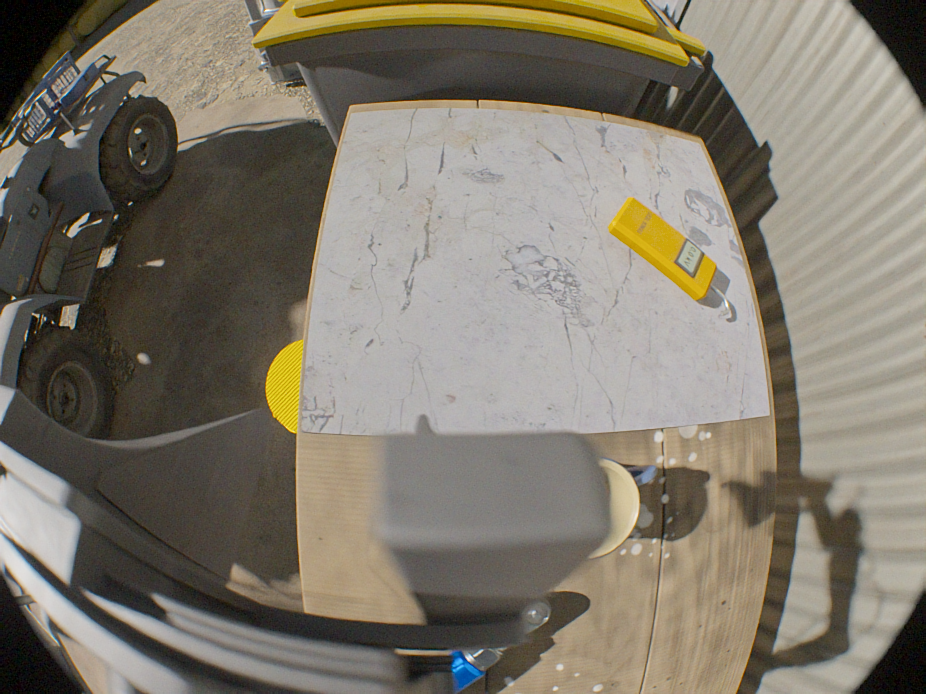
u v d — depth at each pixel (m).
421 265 0.417
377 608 0.326
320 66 0.463
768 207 0.619
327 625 0.056
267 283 1.323
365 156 0.457
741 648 0.303
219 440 0.103
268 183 1.444
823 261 0.468
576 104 0.553
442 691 0.068
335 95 0.536
